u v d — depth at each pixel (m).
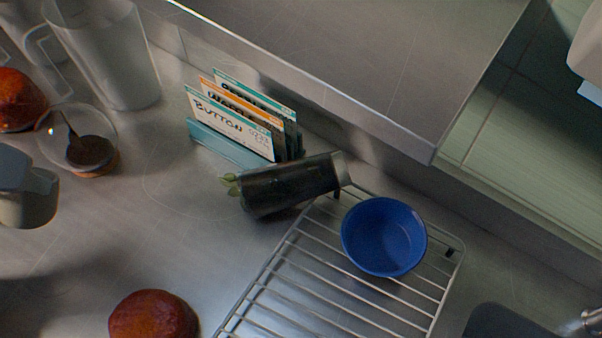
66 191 0.514
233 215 0.581
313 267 0.587
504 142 0.565
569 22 0.397
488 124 0.550
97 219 0.513
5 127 0.501
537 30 0.417
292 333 0.537
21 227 0.363
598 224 0.622
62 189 0.513
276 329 0.532
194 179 0.585
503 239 0.719
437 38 0.292
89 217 0.511
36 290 0.452
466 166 0.638
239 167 0.617
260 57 0.239
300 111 0.655
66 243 0.487
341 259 0.607
